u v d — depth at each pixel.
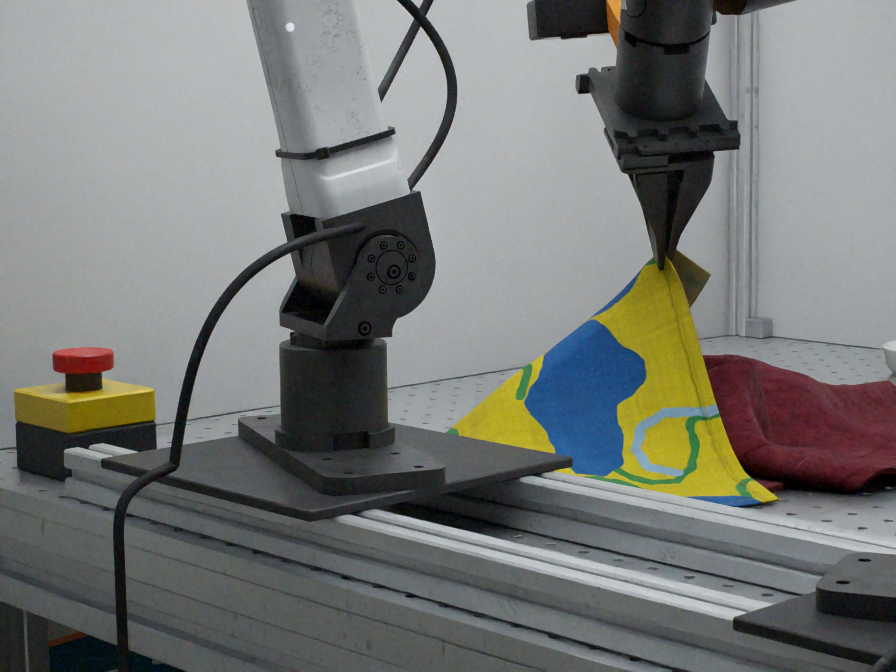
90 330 1.412
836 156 1.813
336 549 1.026
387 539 0.989
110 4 1.398
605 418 1.247
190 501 1.124
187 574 1.103
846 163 1.806
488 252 1.675
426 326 1.634
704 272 1.293
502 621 0.934
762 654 0.823
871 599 0.799
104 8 1.394
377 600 0.979
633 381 1.258
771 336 1.891
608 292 1.782
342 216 1.095
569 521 1.085
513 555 0.937
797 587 0.971
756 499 1.174
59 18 1.370
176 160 1.449
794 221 1.856
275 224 1.517
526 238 1.704
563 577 0.899
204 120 1.462
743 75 1.858
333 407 1.111
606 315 1.274
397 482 1.054
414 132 1.605
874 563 0.849
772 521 1.002
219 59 1.467
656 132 1.228
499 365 1.696
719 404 1.257
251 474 1.101
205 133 1.464
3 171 1.352
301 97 1.087
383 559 1.001
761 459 1.219
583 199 1.749
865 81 1.781
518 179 1.691
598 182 1.760
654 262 1.289
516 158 1.687
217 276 1.484
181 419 1.057
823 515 1.143
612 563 1.040
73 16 1.378
